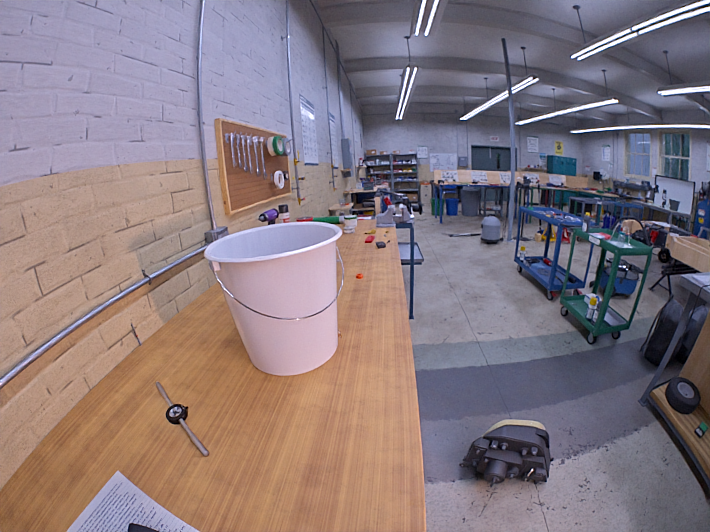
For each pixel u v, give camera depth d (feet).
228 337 2.095
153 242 2.204
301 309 1.497
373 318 2.296
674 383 2.389
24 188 0.802
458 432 3.873
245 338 1.596
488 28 9.344
